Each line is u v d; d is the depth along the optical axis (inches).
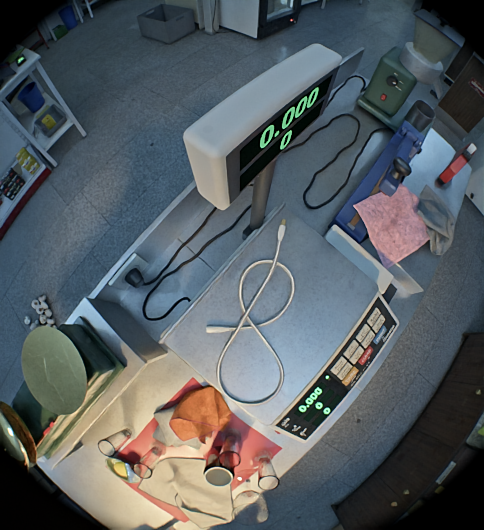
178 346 19.03
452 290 59.96
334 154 28.84
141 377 22.94
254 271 20.44
